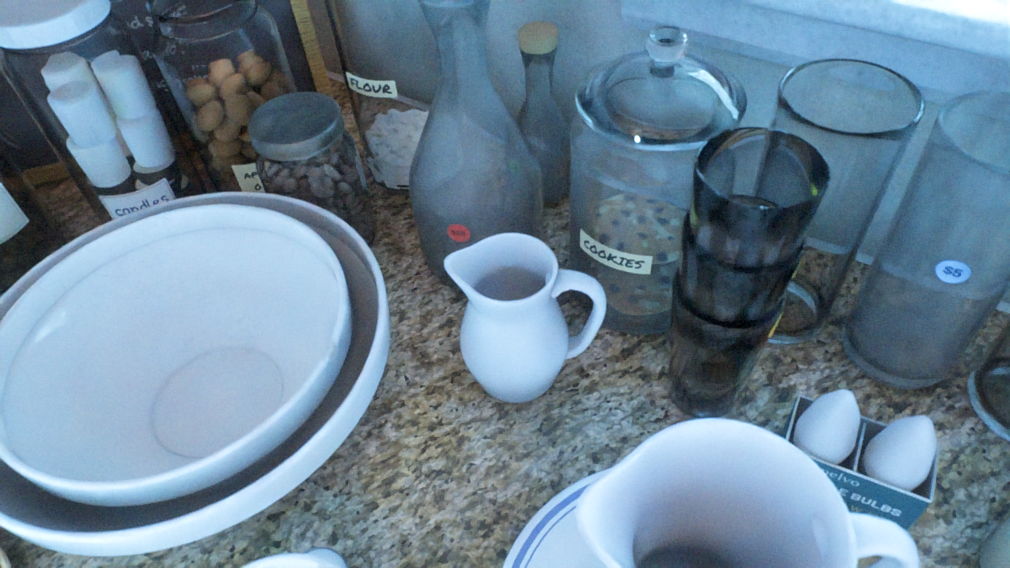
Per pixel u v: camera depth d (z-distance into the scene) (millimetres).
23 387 476
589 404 537
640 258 506
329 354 445
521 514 482
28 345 492
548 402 540
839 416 417
